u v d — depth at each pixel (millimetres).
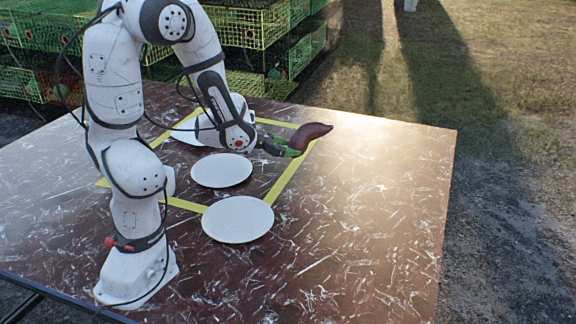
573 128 3760
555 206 2824
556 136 3637
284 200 1388
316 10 5003
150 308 1027
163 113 1948
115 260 1040
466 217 2731
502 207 2816
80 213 1336
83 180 1491
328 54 5537
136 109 891
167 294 1063
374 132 1784
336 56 5467
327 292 1066
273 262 1154
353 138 1740
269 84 4263
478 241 2542
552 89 4510
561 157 3348
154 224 1047
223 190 1437
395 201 1382
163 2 803
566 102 4228
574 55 5452
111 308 1028
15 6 3396
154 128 1822
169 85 2235
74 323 2066
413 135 1760
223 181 1467
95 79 830
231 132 1104
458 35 6253
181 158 1613
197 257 1171
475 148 3472
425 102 4236
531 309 2125
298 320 996
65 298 1076
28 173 1530
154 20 801
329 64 5209
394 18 7130
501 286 2250
